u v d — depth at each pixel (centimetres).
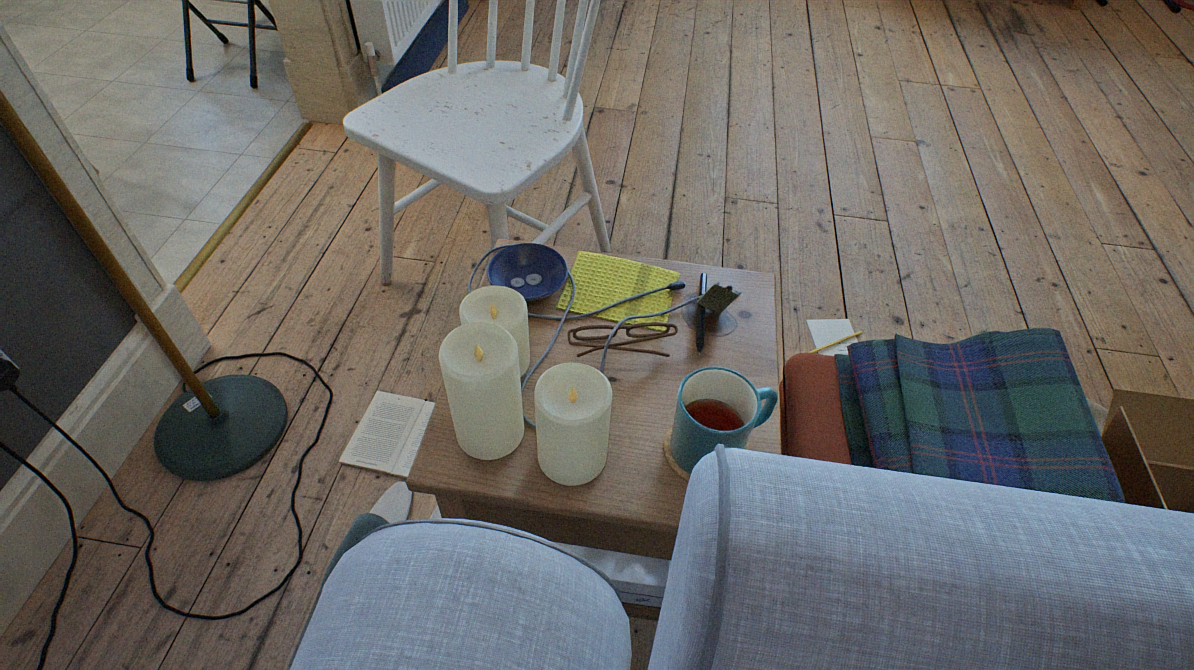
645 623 115.9
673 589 39.6
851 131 219.8
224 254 172.0
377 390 145.9
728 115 223.9
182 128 207.8
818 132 218.7
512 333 73.5
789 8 279.4
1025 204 197.3
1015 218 192.9
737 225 186.5
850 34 265.6
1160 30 277.7
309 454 135.2
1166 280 177.7
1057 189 202.6
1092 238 188.1
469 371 64.1
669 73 240.5
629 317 83.7
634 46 252.9
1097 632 30.3
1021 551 32.1
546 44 251.7
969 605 30.8
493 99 141.2
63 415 119.1
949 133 221.0
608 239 173.9
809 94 234.3
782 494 34.0
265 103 218.6
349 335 155.8
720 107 226.7
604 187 195.7
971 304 169.4
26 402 109.0
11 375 104.6
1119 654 30.0
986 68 251.0
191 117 211.9
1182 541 33.1
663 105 226.3
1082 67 254.2
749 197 194.9
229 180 191.8
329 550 122.4
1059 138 221.3
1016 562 31.7
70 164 112.0
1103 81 247.6
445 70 147.4
